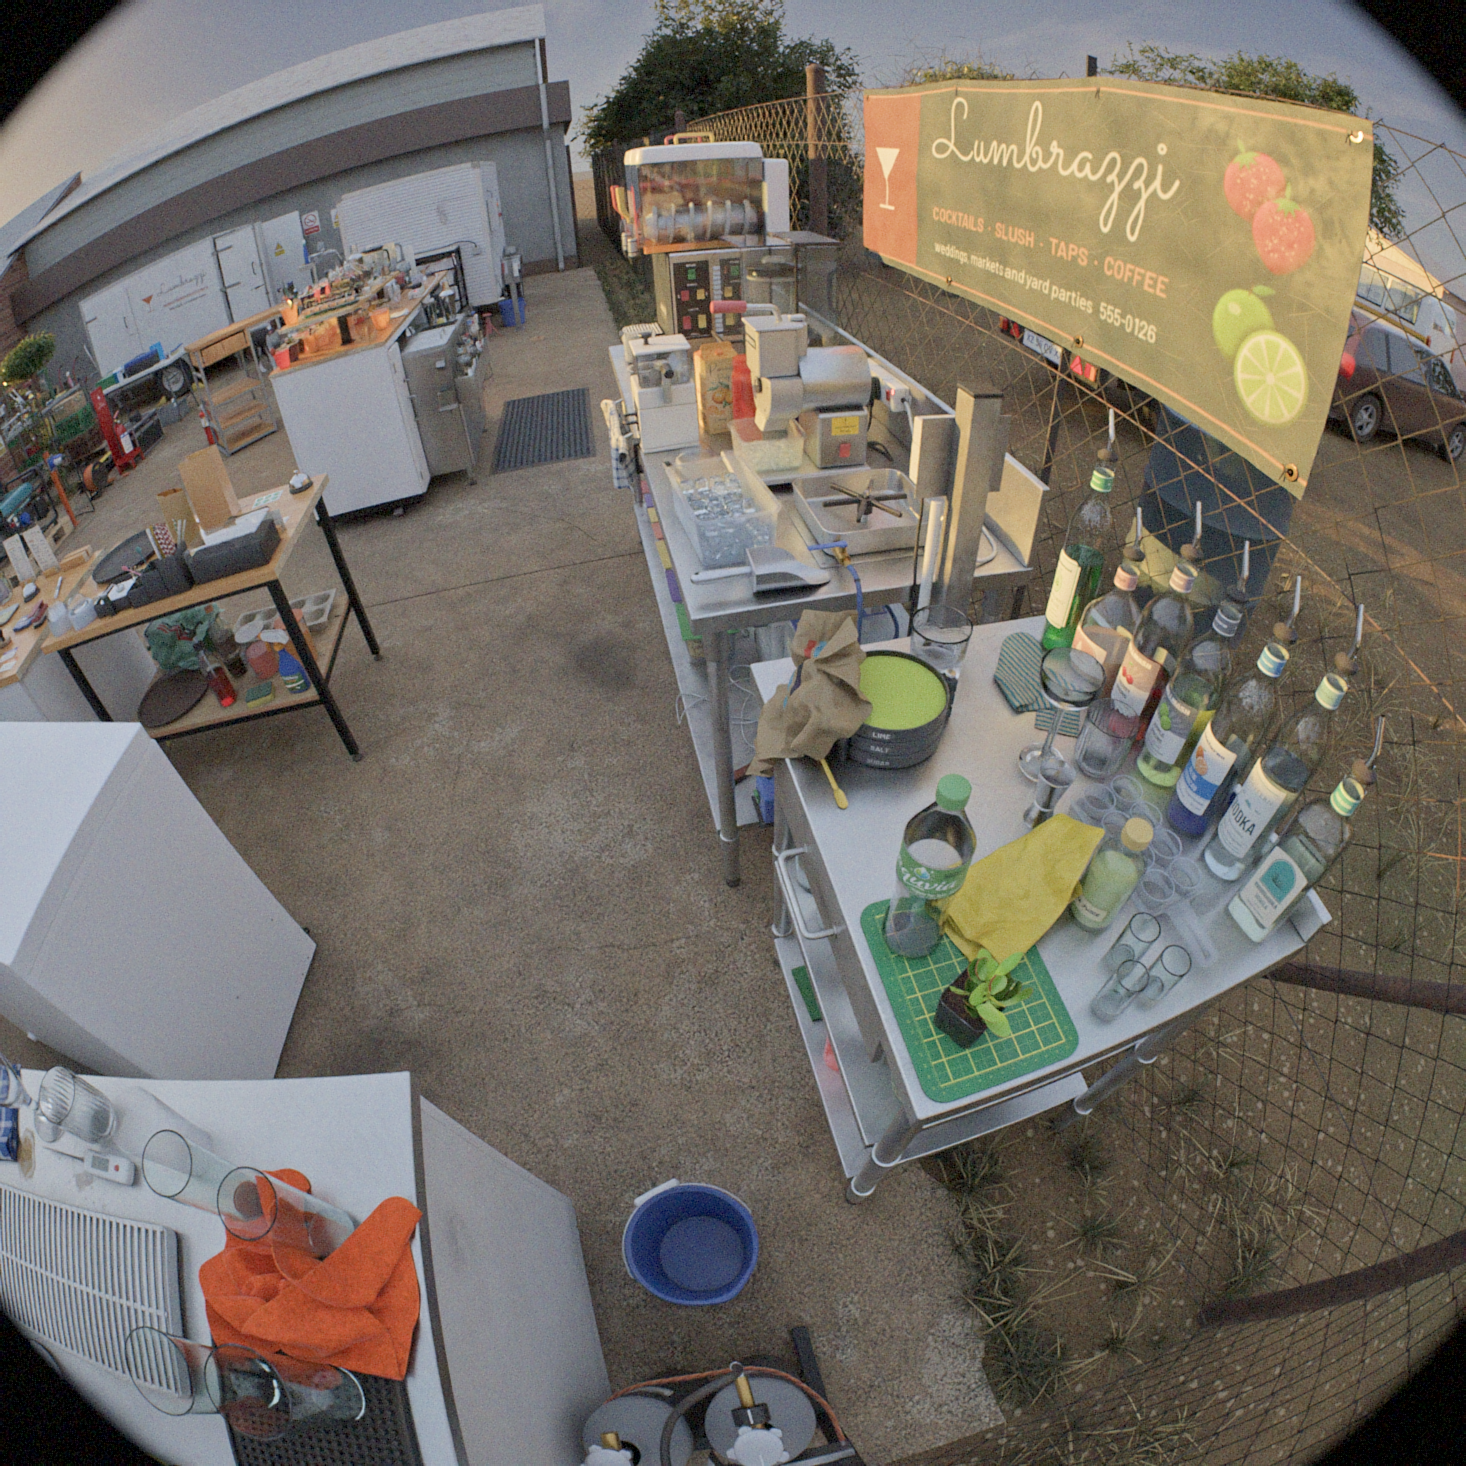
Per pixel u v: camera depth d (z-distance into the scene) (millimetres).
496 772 2134
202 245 5848
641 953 1698
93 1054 1062
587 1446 559
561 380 4821
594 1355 884
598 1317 1075
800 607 1239
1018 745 946
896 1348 1008
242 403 5833
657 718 2276
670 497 1521
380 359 2830
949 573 1173
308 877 1853
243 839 1948
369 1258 469
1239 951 691
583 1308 944
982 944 711
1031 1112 1214
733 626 1235
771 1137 1363
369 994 1599
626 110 9130
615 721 2273
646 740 2210
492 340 6011
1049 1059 633
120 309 5863
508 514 3317
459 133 6900
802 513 1408
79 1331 295
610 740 2215
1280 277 578
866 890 799
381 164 7049
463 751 2201
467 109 6686
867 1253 1165
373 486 3246
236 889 1372
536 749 2198
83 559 1868
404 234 5328
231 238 5928
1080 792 881
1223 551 2036
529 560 2993
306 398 2834
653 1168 1317
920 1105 617
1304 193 486
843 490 1396
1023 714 988
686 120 7751
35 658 1550
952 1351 988
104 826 977
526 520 3258
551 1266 878
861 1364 989
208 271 6113
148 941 1062
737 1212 1093
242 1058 1295
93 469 4474
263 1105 581
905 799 890
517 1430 494
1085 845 721
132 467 5039
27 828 898
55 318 6372
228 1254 421
